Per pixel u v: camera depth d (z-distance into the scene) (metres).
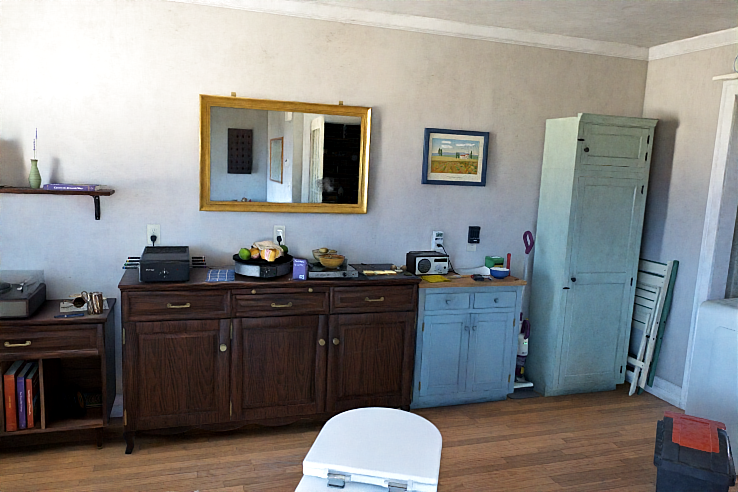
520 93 3.821
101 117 3.070
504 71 3.759
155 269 2.796
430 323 3.470
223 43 3.200
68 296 3.159
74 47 2.979
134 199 3.185
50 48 2.947
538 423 3.490
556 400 3.853
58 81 2.981
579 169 3.615
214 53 3.194
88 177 3.096
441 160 3.706
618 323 3.917
